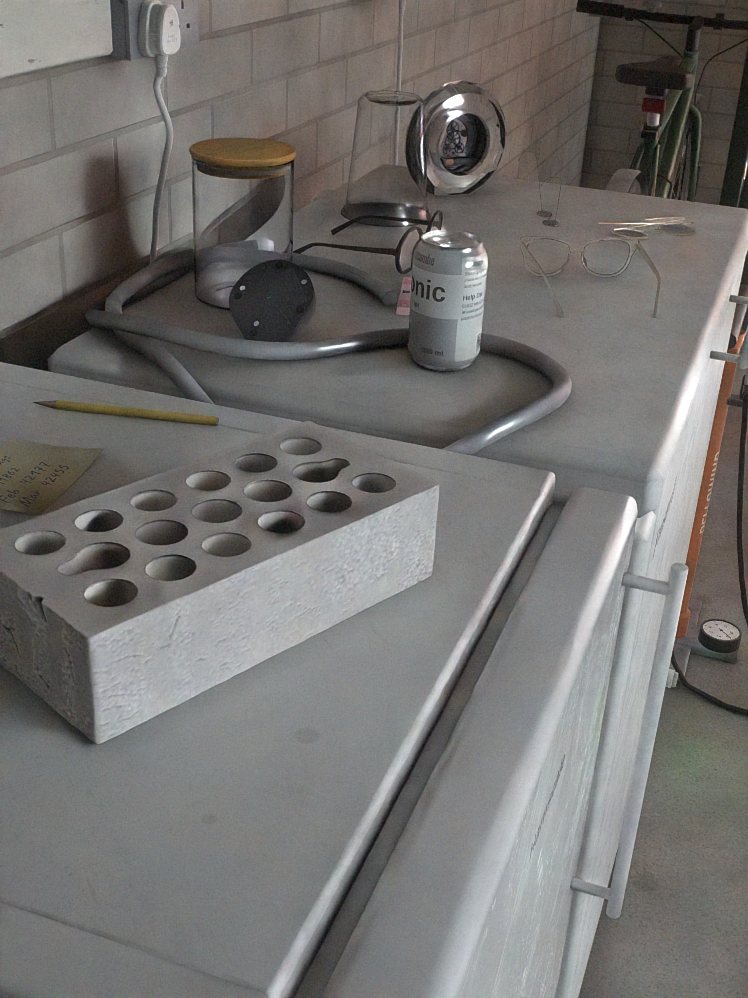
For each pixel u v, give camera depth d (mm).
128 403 975
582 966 1408
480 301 1071
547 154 3368
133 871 533
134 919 510
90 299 1301
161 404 977
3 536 654
